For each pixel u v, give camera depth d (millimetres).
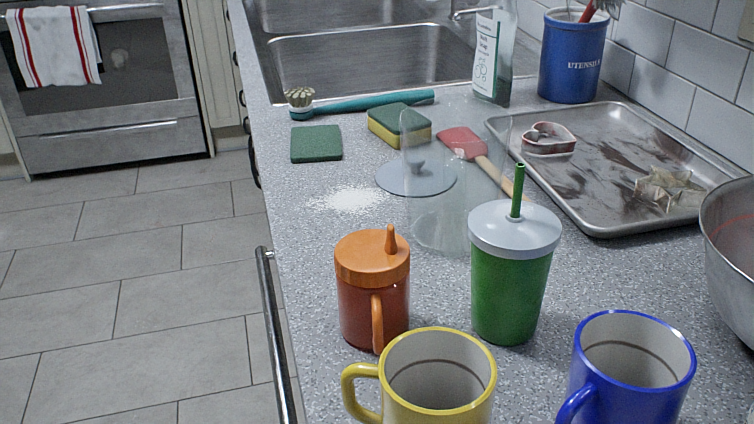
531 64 1216
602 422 437
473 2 1414
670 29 942
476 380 463
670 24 940
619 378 505
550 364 556
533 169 810
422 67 1524
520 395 527
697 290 637
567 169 857
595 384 427
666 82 969
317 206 793
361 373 448
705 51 880
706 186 810
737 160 853
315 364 563
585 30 981
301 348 580
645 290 639
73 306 2038
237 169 2816
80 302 2055
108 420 1644
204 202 2578
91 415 1659
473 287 565
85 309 2024
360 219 765
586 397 422
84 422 1640
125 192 2664
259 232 2380
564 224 745
